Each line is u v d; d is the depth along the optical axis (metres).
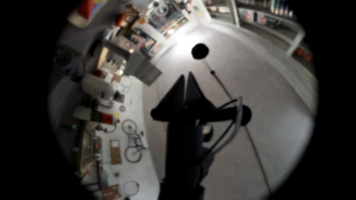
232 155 1.081
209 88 2.000
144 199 0.848
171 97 0.127
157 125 2.744
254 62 1.349
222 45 2.099
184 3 1.179
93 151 0.384
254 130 1.011
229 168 0.965
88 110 0.167
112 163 1.151
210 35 2.566
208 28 2.786
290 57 0.383
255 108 1.144
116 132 1.991
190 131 0.087
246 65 1.489
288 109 0.601
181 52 3.290
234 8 0.741
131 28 1.232
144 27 2.768
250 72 1.392
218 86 1.860
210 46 2.397
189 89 0.107
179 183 0.054
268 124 0.843
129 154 1.844
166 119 0.144
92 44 0.124
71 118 0.094
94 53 0.151
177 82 0.141
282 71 0.773
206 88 2.054
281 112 0.704
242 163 0.860
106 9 0.077
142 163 1.947
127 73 0.546
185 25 3.310
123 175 1.123
